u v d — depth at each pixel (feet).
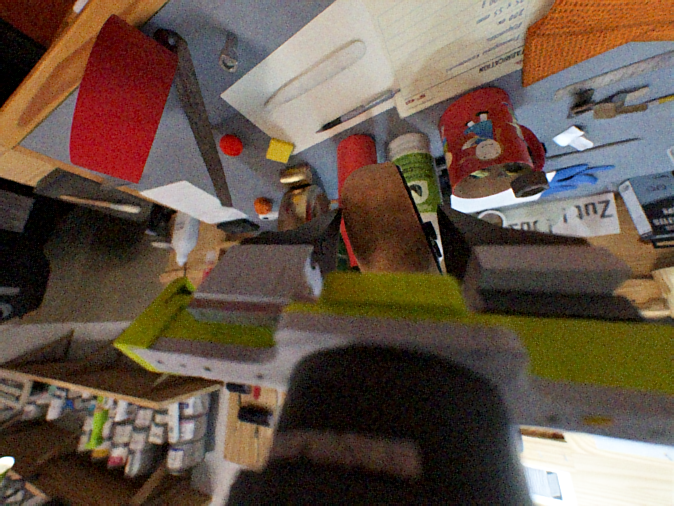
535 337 0.210
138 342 0.259
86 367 5.007
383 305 0.176
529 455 1.837
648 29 0.819
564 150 1.467
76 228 7.055
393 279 0.189
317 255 0.325
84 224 7.230
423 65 0.935
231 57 0.761
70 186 2.481
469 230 0.310
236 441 3.144
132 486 3.356
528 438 1.864
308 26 0.797
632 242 1.977
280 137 1.289
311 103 1.088
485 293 0.250
